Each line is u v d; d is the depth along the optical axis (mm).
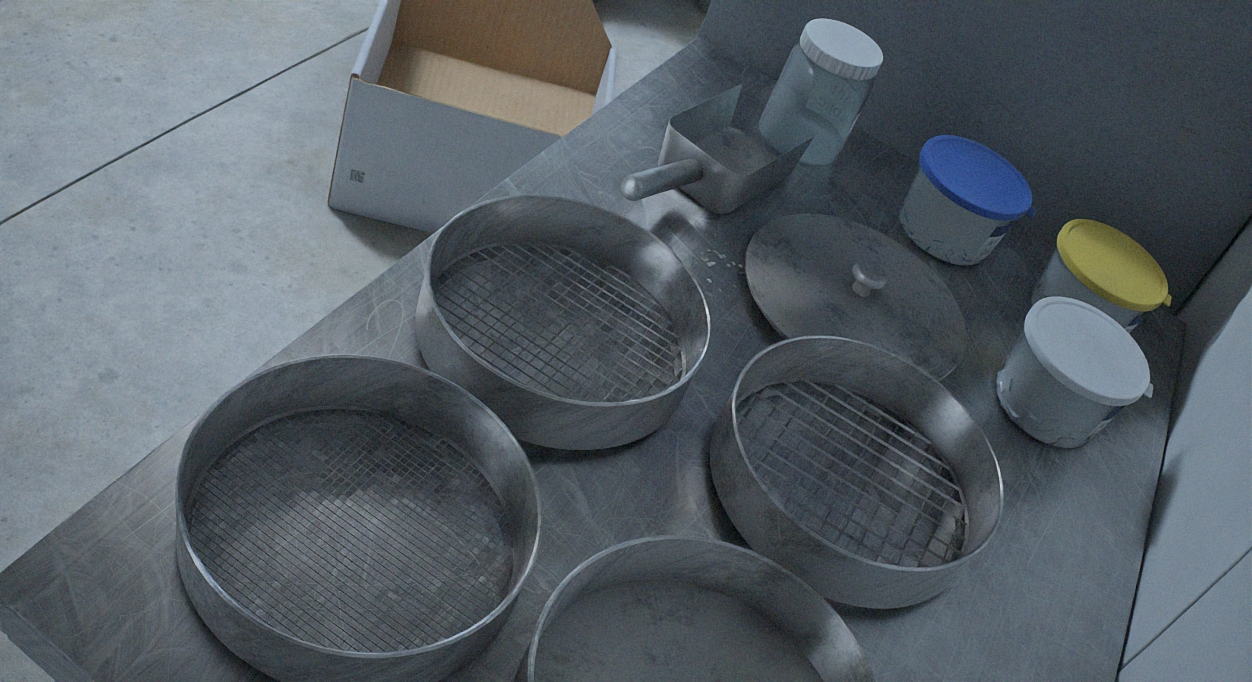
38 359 1658
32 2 2278
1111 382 904
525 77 2648
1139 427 1000
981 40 1190
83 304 1765
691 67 1207
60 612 571
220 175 2089
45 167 1952
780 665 688
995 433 931
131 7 2375
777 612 704
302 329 1886
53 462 1542
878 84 1266
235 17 2468
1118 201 1201
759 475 815
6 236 1807
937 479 869
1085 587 832
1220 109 1108
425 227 2150
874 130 1294
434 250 799
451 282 858
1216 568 732
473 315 824
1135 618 823
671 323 887
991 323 1043
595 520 740
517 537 696
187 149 2110
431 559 666
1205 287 1183
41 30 2221
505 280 862
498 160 2049
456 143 2025
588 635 662
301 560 635
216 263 1928
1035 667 761
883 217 1114
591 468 771
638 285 907
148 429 1641
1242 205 1141
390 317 812
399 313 817
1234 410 880
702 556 693
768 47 1305
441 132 2010
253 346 1825
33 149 1973
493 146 2028
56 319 1724
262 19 2495
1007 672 750
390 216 2132
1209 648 667
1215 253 1177
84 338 1718
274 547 636
